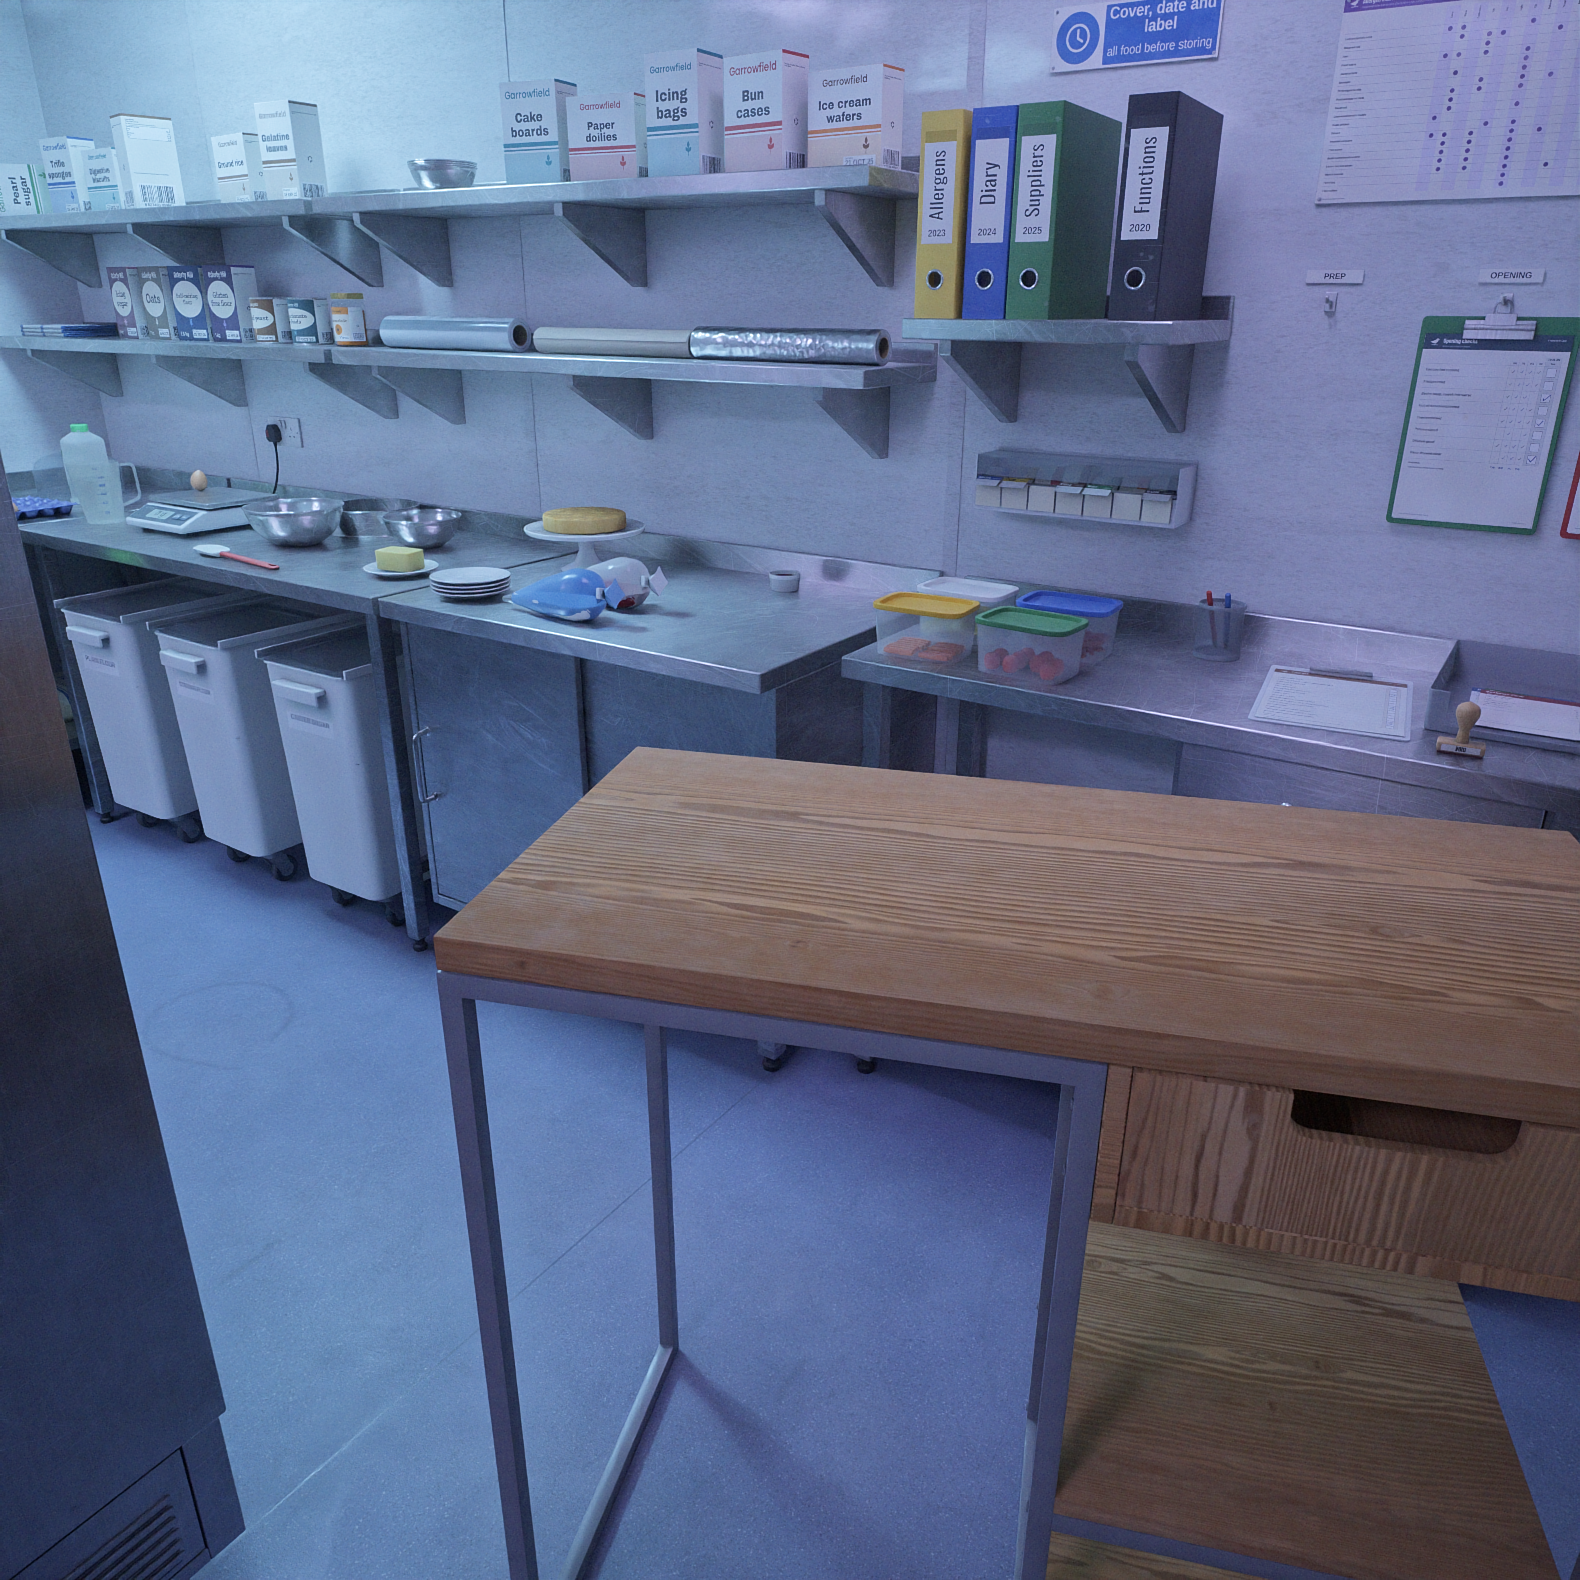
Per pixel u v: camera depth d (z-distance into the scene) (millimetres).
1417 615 2129
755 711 2210
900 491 2605
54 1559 1252
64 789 1084
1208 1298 1335
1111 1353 1264
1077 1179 978
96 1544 1291
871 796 1344
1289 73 1981
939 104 2304
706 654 2193
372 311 3312
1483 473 1997
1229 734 1841
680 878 1150
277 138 3030
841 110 2223
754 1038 1002
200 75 3392
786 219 2552
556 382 3034
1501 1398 1782
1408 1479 1131
